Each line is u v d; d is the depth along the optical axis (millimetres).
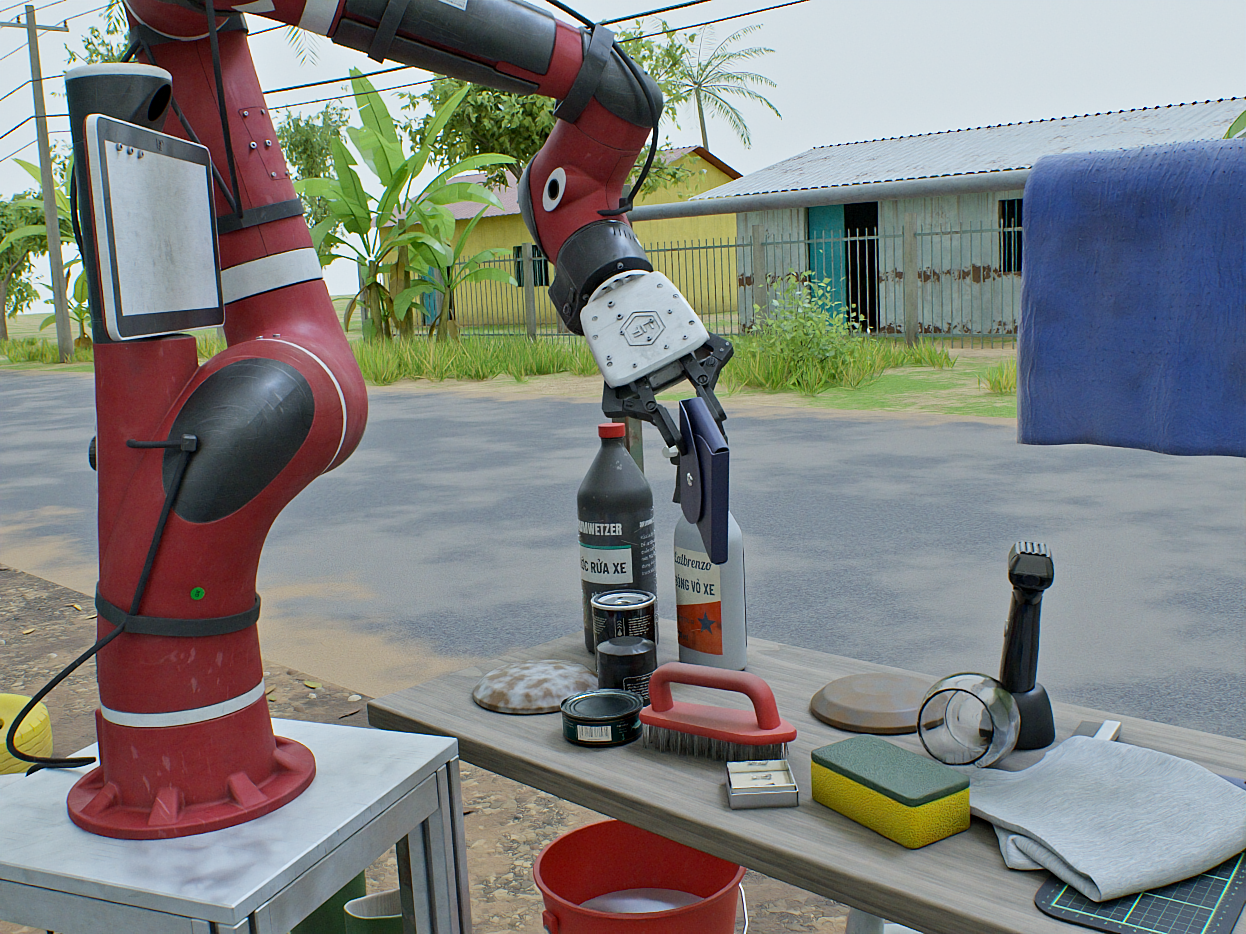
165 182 996
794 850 991
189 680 993
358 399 1148
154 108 1019
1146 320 1119
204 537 962
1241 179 1043
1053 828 948
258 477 975
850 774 1032
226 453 955
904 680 1303
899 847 986
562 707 1261
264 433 970
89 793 1042
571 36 1096
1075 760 1093
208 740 1007
